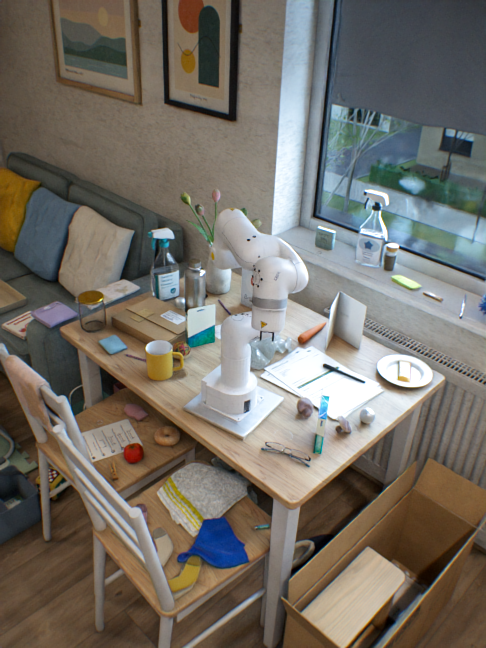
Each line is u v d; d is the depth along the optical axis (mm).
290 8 1968
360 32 1990
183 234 2809
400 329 2098
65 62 2982
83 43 2814
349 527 1656
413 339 2035
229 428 1581
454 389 1910
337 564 1678
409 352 1980
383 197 2044
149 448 1931
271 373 1806
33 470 2432
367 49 1999
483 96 1774
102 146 3034
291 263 1285
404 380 1781
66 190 3015
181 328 1943
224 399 1599
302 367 1838
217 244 1464
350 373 1819
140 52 2560
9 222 3105
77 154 3239
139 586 1504
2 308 2616
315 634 1454
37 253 2864
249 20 2080
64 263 2754
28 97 3406
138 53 2559
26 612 1900
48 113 3307
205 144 2476
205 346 1931
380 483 2419
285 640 1613
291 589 1518
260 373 1815
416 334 2056
